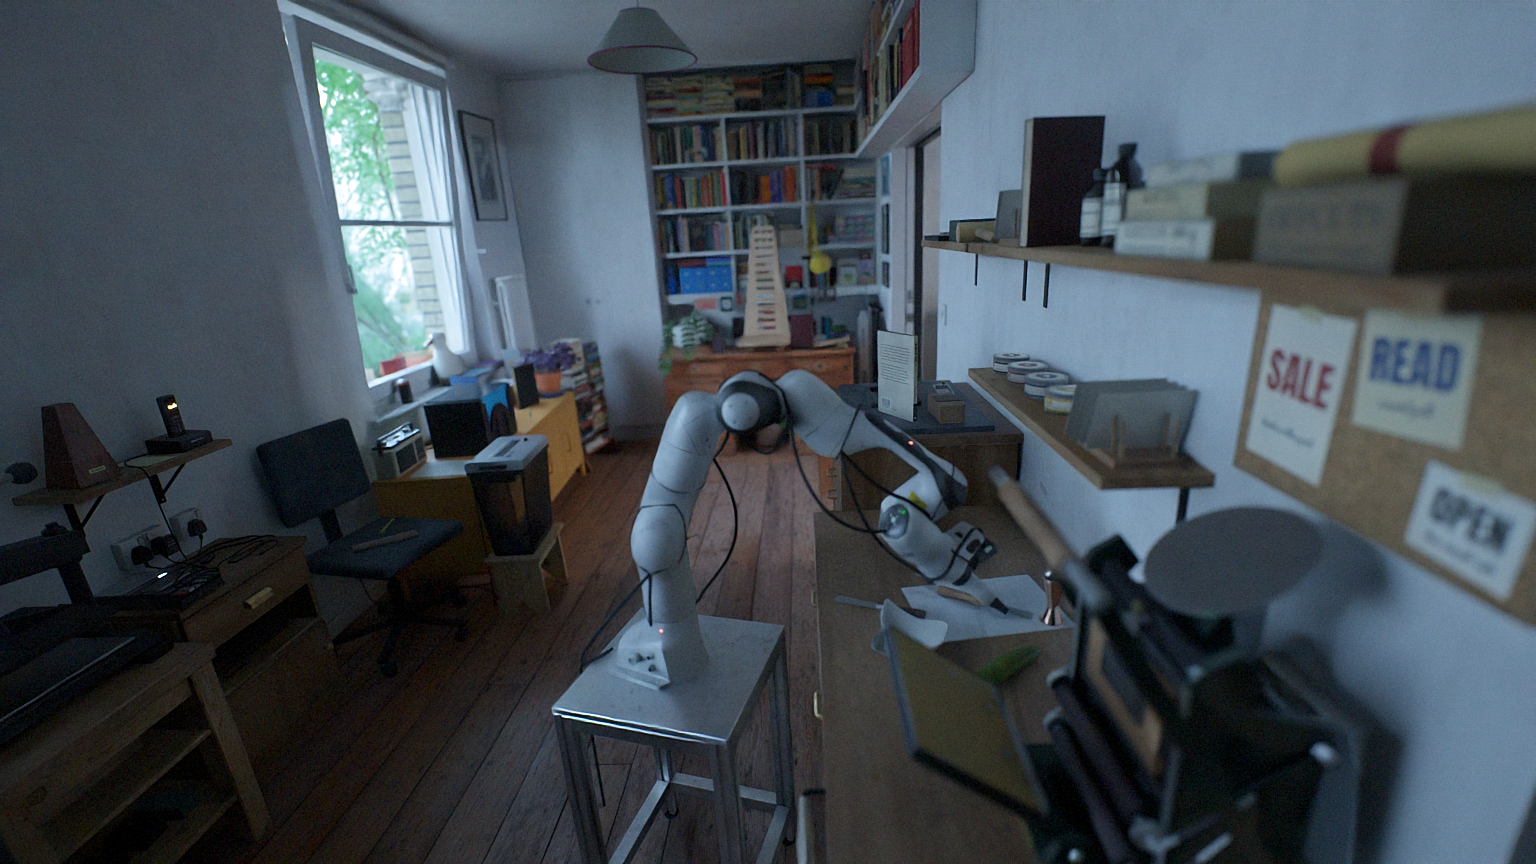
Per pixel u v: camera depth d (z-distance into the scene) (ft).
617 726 4.319
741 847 4.434
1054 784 2.852
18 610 5.227
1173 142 3.433
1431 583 2.084
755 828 5.975
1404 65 2.097
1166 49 3.455
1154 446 3.463
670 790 5.994
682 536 4.242
